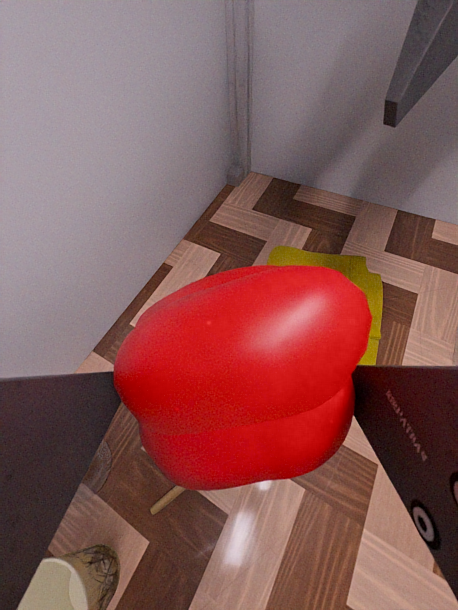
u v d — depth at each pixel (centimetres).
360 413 8.1
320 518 26.2
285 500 27.2
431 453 5.2
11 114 19.3
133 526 27.2
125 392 7.6
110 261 34.0
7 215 21.6
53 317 29.7
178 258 45.3
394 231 44.1
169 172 37.3
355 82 35.6
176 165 38.0
